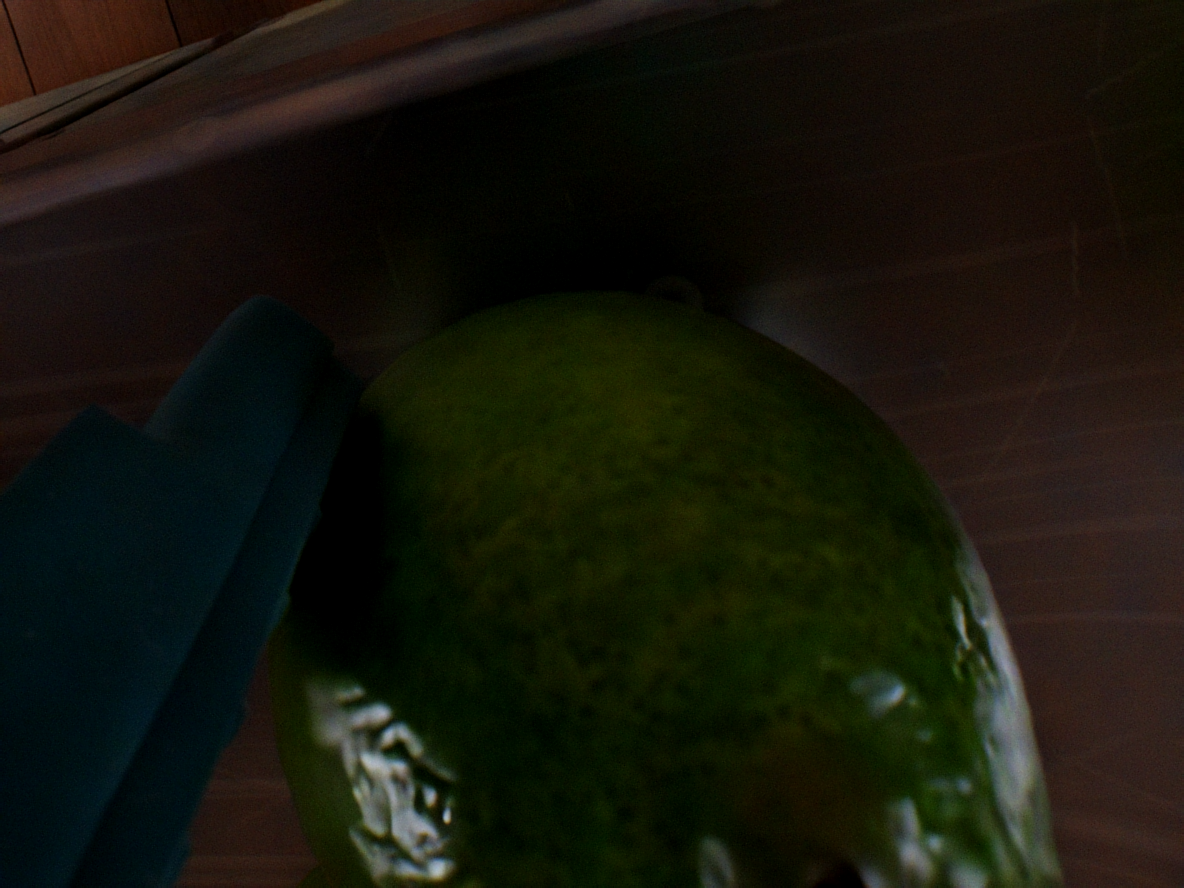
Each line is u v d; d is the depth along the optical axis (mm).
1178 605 101
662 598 59
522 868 56
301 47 439
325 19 577
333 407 74
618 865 54
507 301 112
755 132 105
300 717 70
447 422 73
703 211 107
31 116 608
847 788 53
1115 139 98
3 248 124
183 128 121
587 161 109
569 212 110
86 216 122
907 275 103
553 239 110
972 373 103
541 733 57
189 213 119
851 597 59
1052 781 105
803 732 55
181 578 51
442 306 114
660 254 108
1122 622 102
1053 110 99
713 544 60
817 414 69
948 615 60
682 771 55
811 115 104
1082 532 102
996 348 102
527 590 61
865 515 62
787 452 65
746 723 55
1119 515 101
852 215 104
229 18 990
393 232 114
